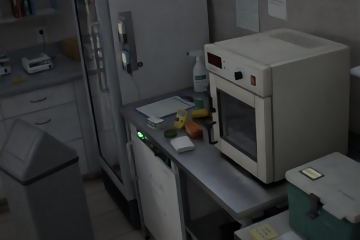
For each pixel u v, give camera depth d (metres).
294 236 1.631
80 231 3.004
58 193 2.836
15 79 3.414
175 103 2.760
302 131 1.872
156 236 2.897
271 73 1.733
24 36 3.852
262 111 1.768
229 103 2.158
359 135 2.063
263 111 1.763
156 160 2.544
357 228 1.405
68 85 3.498
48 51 3.952
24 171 2.662
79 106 3.580
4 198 3.625
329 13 2.074
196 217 2.486
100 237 3.186
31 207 2.727
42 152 2.709
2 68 3.572
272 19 2.459
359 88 2.020
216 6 2.934
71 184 2.891
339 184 1.540
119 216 3.394
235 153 2.033
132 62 2.827
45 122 3.464
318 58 1.805
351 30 1.980
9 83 3.400
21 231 2.968
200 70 2.850
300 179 1.595
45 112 3.477
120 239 3.150
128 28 2.757
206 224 2.380
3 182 2.901
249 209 1.775
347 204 1.435
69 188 2.886
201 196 2.461
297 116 1.838
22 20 3.810
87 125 3.650
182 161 2.143
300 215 1.633
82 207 2.981
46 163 2.741
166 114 2.628
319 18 2.140
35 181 2.705
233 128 2.211
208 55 2.033
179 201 2.410
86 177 3.884
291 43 1.965
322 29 2.140
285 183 1.901
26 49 3.867
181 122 2.447
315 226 1.568
